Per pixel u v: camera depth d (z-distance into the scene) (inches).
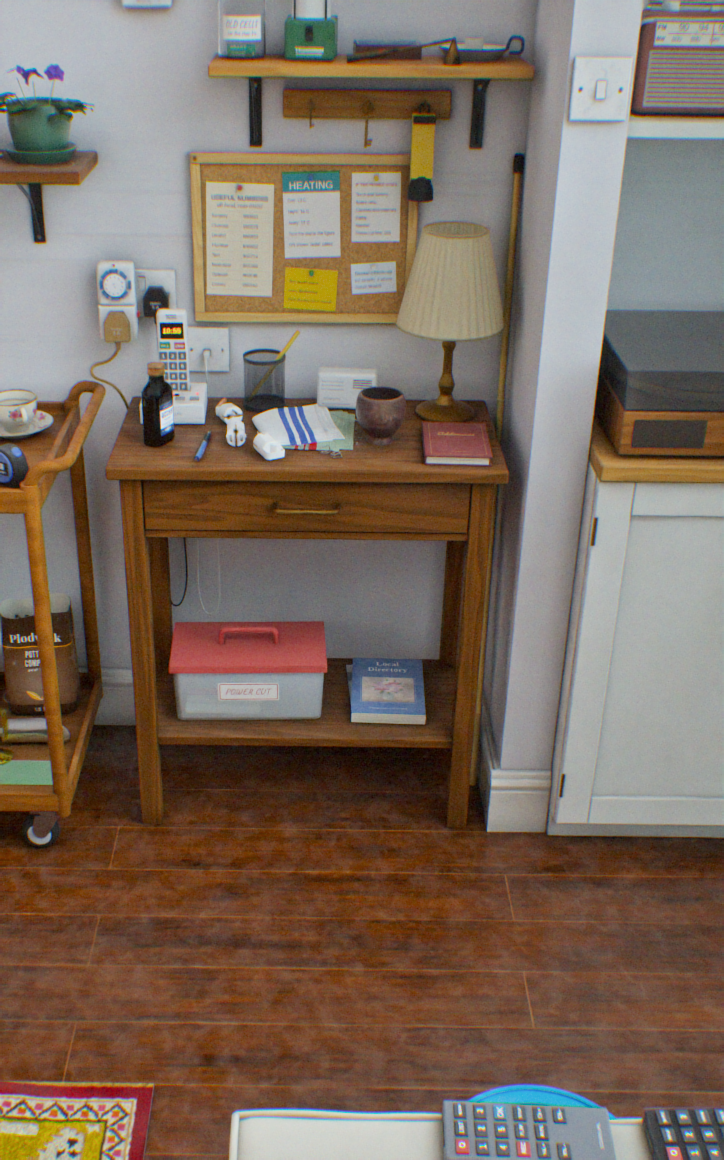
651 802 96.06
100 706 112.30
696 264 94.01
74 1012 84.00
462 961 88.30
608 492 84.04
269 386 94.04
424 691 103.50
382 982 86.53
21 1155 74.03
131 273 92.94
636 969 87.76
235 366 98.12
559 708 95.74
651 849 98.89
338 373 94.56
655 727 93.21
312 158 90.16
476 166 90.89
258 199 91.69
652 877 96.05
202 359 97.52
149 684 94.86
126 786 105.41
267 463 86.58
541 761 98.25
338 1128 48.03
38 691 104.06
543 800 99.14
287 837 99.83
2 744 101.74
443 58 85.48
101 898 93.59
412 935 90.48
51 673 89.68
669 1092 78.71
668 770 95.02
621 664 90.69
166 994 85.44
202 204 91.95
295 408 93.61
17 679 103.41
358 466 86.24
